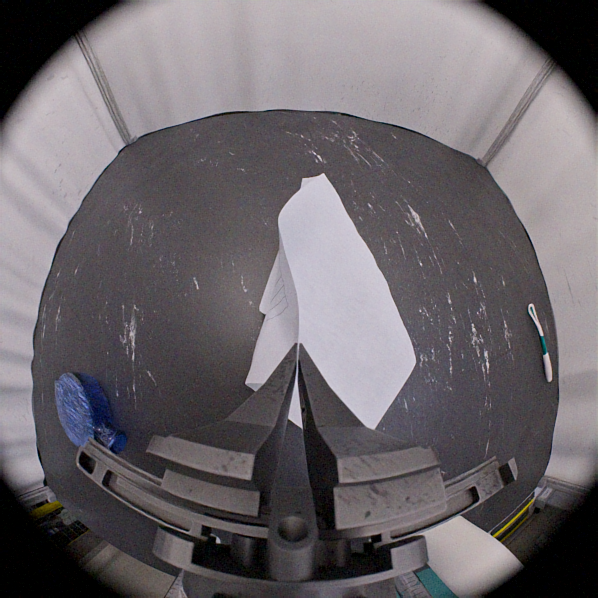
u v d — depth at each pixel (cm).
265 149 29.3
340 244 20.2
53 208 17.6
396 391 16.5
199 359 17.7
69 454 9.5
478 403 16.9
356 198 25.8
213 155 28.7
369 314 18.2
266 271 21.2
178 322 18.8
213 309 19.5
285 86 31.0
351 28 13.6
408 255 23.0
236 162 27.8
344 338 18.0
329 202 20.5
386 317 17.9
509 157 27.5
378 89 28.8
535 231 27.3
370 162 29.5
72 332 16.8
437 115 31.5
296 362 9.3
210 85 27.9
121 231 22.6
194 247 21.8
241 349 18.3
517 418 15.4
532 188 23.6
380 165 29.5
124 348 17.2
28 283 13.6
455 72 15.9
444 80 20.1
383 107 33.7
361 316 18.3
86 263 20.5
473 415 16.4
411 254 23.1
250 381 14.2
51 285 18.6
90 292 19.0
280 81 29.5
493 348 19.3
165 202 24.4
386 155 31.1
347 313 18.6
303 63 24.3
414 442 15.7
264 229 23.0
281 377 7.8
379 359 17.2
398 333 17.6
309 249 19.6
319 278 19.6
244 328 19.0
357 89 30.7
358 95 32.3
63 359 15.1
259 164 27.6
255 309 19.7
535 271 25.6
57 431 10.3
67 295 18.5
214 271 20.9
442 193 28.7
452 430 15.9
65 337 16.3
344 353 17.6
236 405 16.5
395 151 32.3
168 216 23.5
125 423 14.3
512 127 19.7
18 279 10.6
